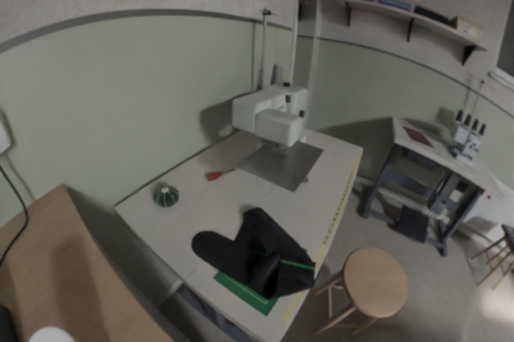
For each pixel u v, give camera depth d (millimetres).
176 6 438
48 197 354
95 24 304
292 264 397
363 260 693
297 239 456
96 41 329
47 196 357
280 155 514
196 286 366
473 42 465
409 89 1142
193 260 413
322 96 1672
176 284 1027
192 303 950
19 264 212
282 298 346
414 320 765
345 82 1471
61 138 362
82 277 225
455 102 899
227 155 751
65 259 243
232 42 682
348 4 990
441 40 740
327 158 746
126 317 193
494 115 648
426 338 642
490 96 619
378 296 565
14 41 170
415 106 1172
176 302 991
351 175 659
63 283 211
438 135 1128
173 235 464
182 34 505
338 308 938
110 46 364
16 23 152
